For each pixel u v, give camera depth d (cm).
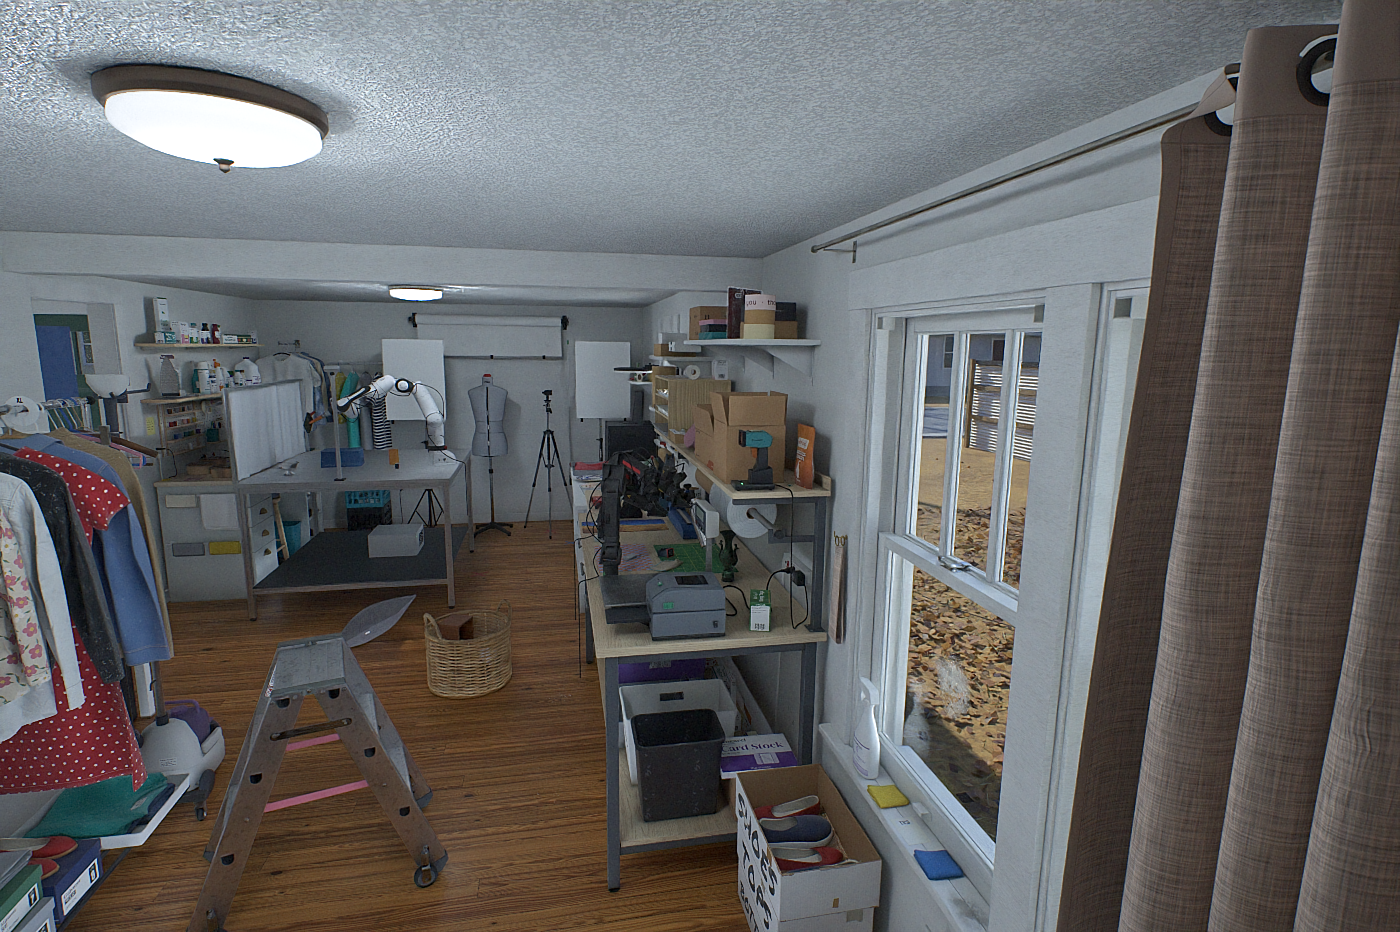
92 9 81.3
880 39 86.9
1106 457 118.5
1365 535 63.6
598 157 143.0
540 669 398.2
